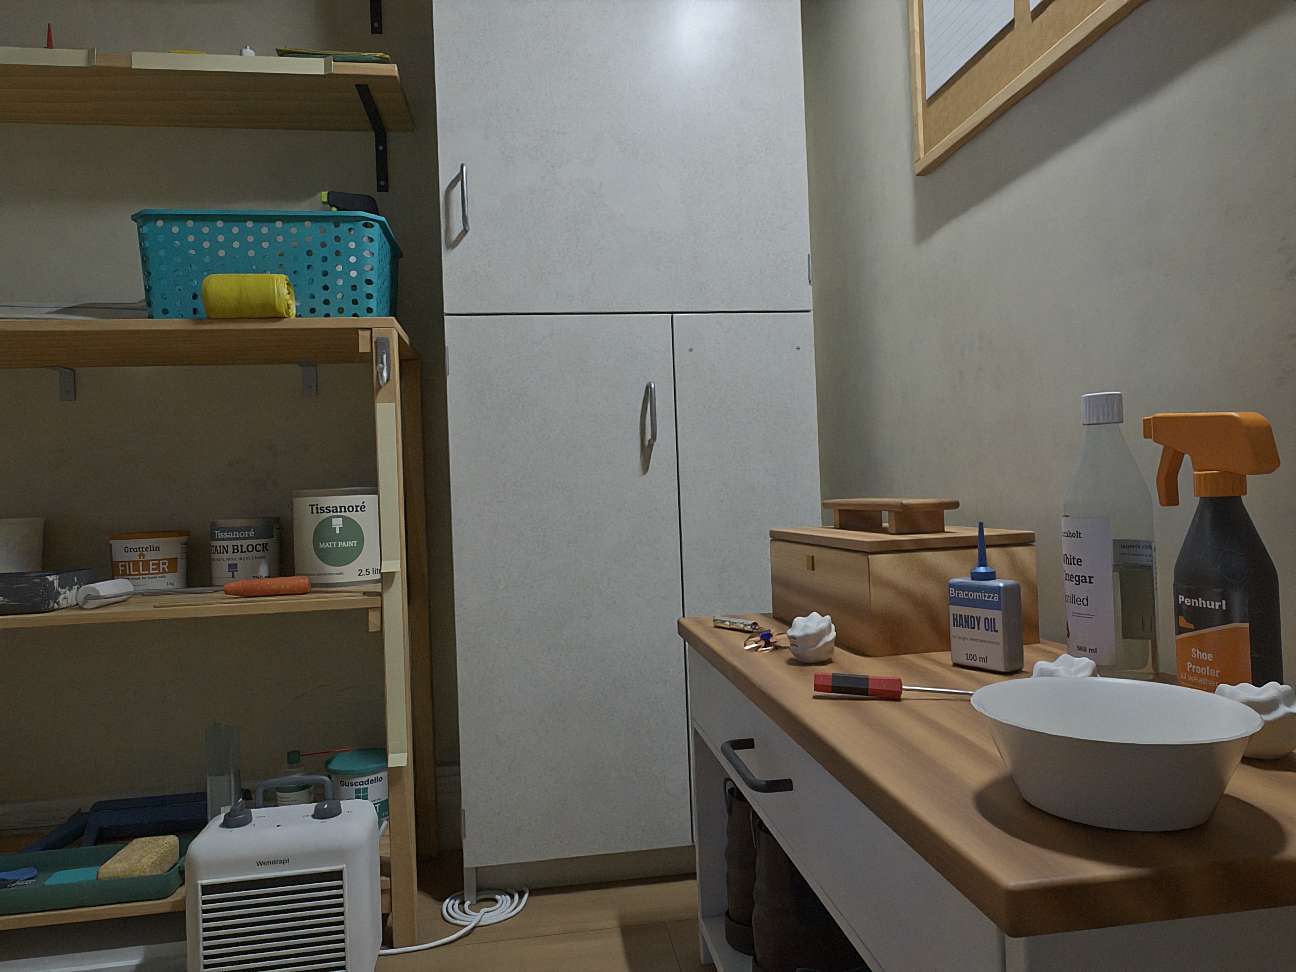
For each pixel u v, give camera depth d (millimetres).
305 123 1529
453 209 1340
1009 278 1014
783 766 738
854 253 1474
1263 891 390
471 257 1343
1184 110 743
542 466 1353
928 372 1223
